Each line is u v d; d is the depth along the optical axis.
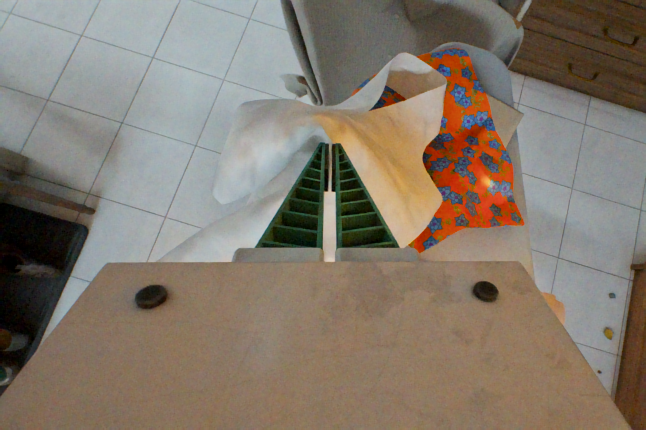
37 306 1.199
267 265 0.087
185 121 1.351
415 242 0.369
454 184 0.381
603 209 1.412
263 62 1.415
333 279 0.085
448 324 0.077
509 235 0.427
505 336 0.076
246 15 1.445
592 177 1.432
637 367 1.189
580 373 0.070
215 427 0.056
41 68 1.346
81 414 0.055
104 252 1.248
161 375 0.062
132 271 0.082
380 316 0.077
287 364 0.066
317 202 0.136
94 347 0.065
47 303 1.203
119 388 0.059
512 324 0.079
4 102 1.313
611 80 1.323
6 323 1.183
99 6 1.406
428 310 0.080
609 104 1.495
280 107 0.196
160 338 0.068
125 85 1.358
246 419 0.057
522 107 1.464
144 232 1.269
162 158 1.320
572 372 0.070
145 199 1.290
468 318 0.079
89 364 0.062
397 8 0.599
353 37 0.709
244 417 0.057
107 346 0.065
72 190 1.277
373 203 0.140
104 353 0.064
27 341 1.151
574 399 0.065
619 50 1.189
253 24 1.441
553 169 1.426
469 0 0.552
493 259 0.421
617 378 1.302
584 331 1.323
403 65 0.423
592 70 1.304
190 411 0.057
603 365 1.306
